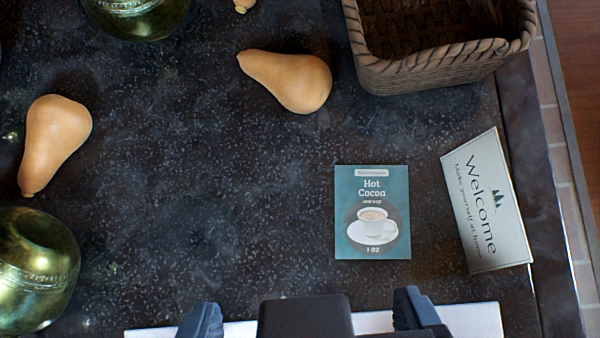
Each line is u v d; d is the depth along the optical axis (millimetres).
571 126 1664
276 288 651
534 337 638
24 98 703
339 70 711
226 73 710
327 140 690
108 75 710
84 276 654
